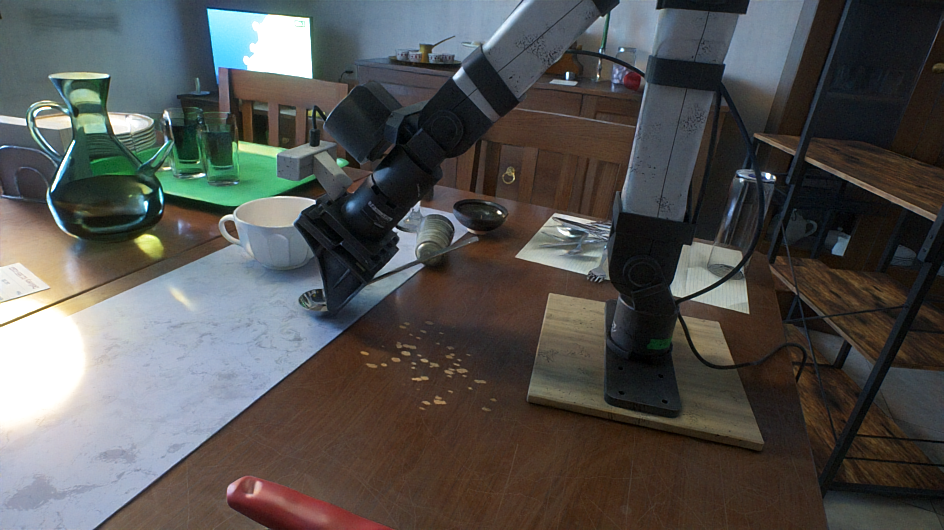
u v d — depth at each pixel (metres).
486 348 0.588
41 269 0.674
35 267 0.677
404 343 0.585
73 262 0.697
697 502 0.417
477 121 0.481
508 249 0.841
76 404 0.461
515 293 0.710
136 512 0.373
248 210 0.733
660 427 0.486
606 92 2.069
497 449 0.452
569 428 0.482
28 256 0.702
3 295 0.611
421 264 0.765
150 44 2.915
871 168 1.457
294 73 2.897
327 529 0.293
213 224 0.845
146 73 2.932
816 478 0.450
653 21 2.340
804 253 2.064
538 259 0.814
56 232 0.775
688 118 0.452
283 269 0.716
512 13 0.460
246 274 0.698
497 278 0.746
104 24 2.673
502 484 0.419
